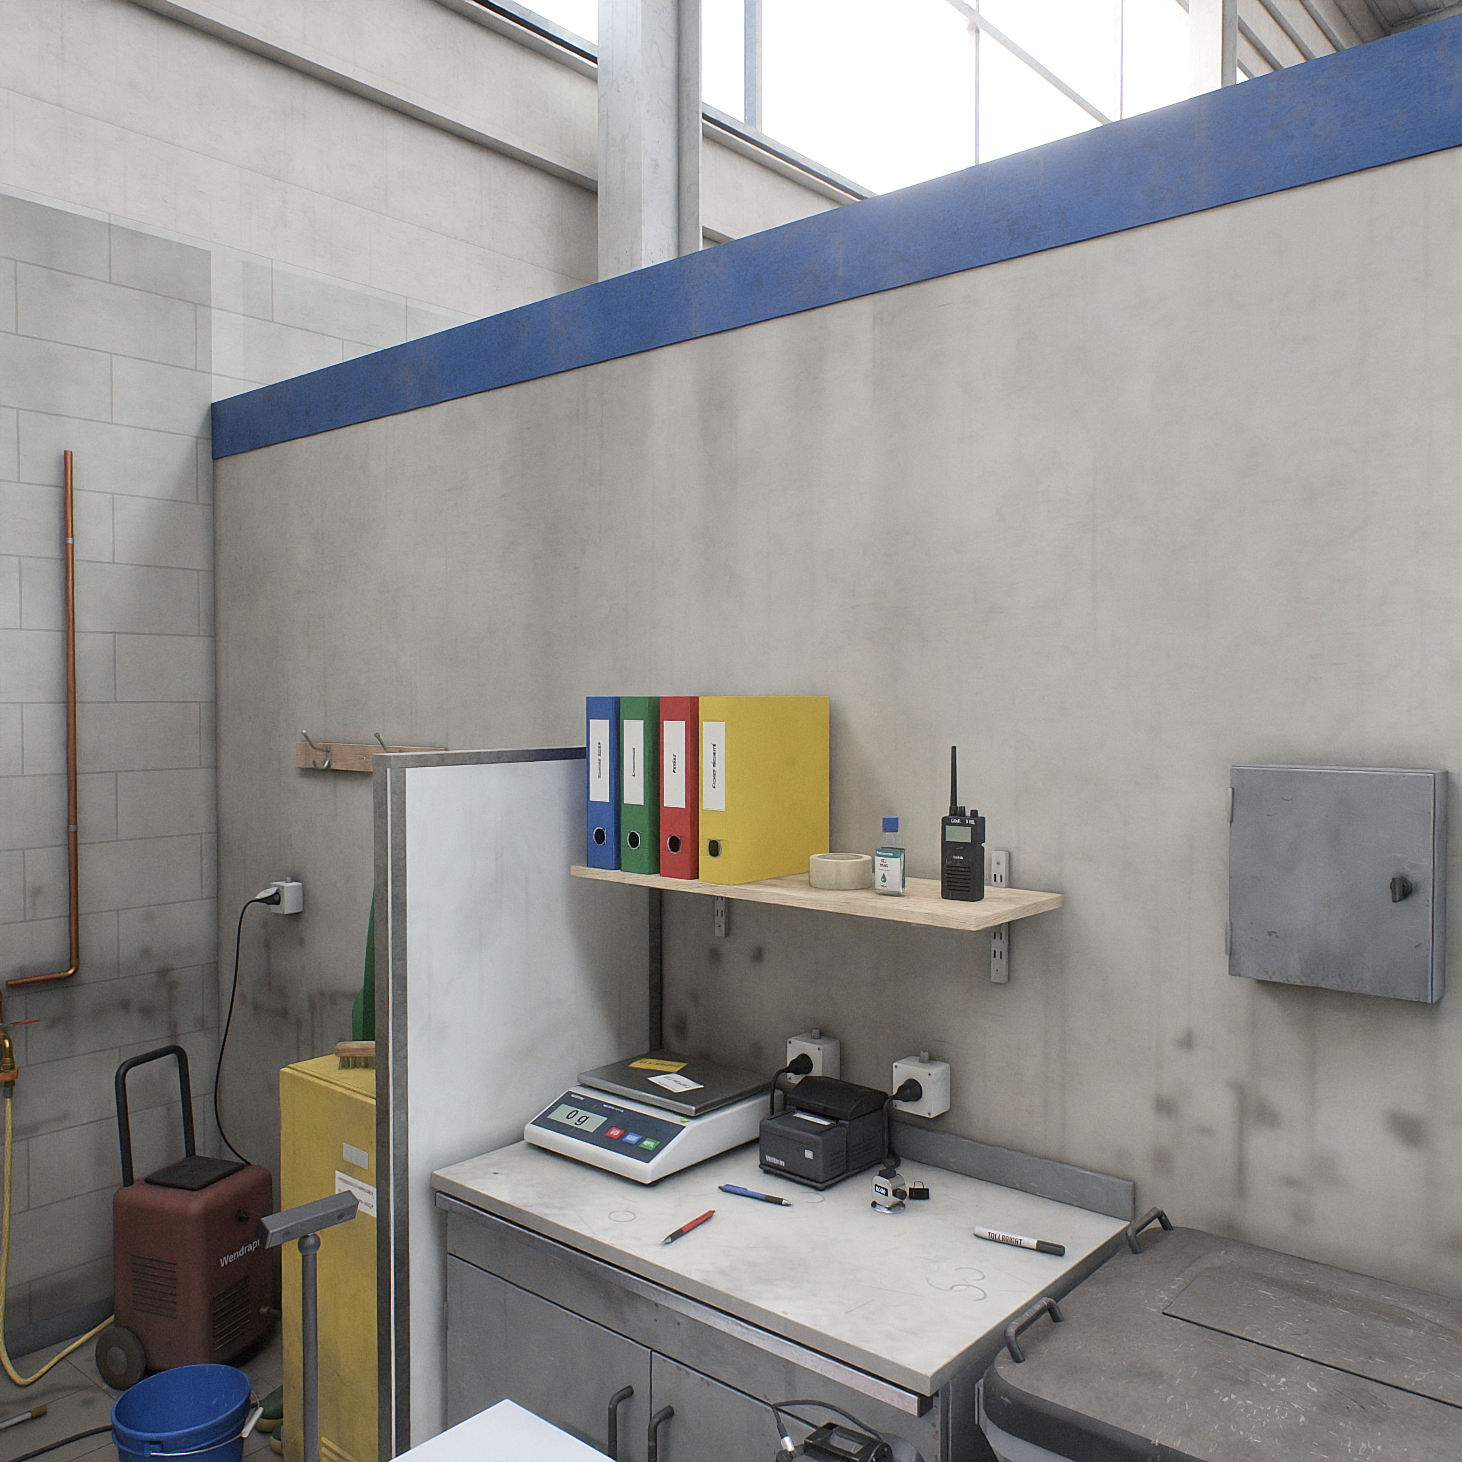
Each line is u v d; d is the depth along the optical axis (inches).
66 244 138.52
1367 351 68.19
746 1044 98.03
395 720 127.86
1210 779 74.15
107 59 146.06
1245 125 71.99
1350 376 68.77
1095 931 79.02
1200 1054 74.84
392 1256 84.67
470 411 118.97
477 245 186.39
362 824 132.09
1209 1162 74.61
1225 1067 73.89
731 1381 69.54
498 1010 90.93
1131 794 77.32
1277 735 71.62
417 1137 85.82
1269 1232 72.43
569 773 95.74
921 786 87.17
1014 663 82.34
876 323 88.88
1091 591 78.77
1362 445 68.44
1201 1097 74.85
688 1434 71.76
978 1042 84.62
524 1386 81.21
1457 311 65.36
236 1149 150.88
